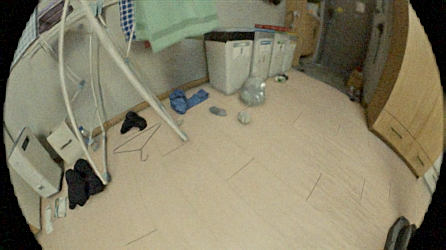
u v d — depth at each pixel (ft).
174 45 2.846
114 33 1.705
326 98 3.473
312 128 2.495
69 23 0.739
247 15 3.587
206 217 1.389
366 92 3.079
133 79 1.118
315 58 6.955
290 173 1.797
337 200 1.310
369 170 1.495
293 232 1.141
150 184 1.690
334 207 1.245
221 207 1.493
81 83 1.105
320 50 6.342
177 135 2.452
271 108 3.031
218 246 1.105
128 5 1.267
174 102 2.905
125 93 2.629
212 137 2.404
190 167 1.947
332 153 1.970
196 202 1.540
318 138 2.277
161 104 3.041
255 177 1.801
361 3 2.302
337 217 1.114
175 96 2.989
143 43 2.308
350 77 4.032
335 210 1.205
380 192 1.058
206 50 3.167
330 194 1.416
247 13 3.533
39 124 0.890
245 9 3.386
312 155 1.997
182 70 3.409
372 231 0.630
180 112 2.911
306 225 1.171
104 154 1.904
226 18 3.242
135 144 2.269
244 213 1.420
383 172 1.320
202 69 3.822
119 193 1.492
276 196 1.556
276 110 2.972
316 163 1.868
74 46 1.140
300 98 3.399
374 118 2.125
